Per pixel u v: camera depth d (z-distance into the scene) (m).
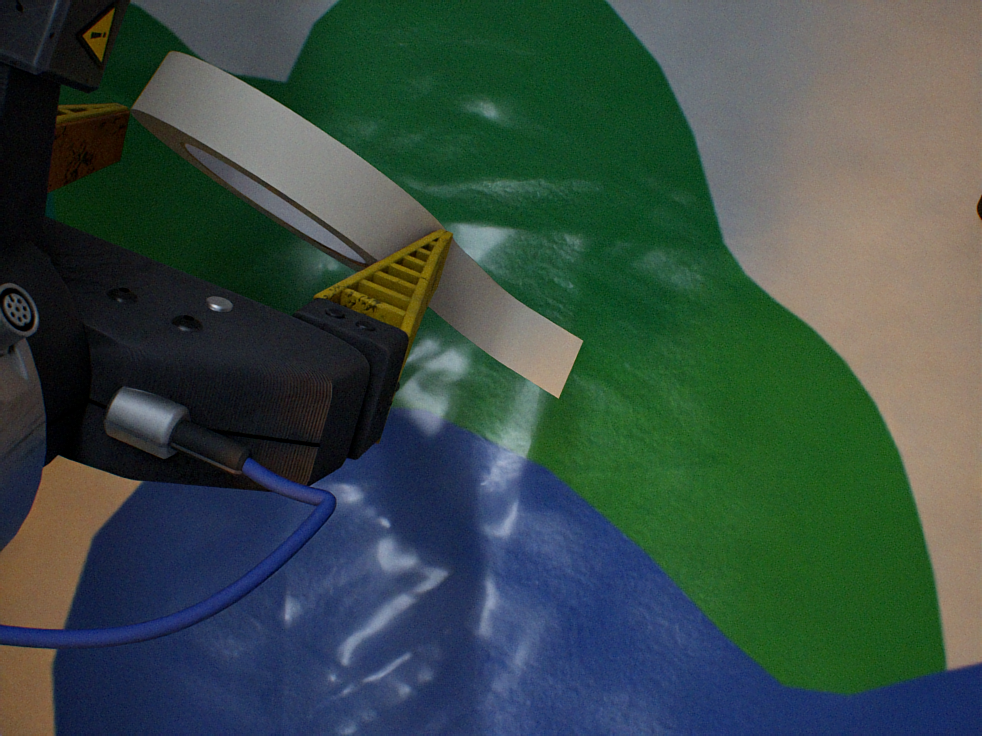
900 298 0.571
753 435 0.546
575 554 0.526
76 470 0.539
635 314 0.567
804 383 0.555
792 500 0.535
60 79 0.275
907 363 0.559
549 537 0.529
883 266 0.577
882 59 0.619
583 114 0.607
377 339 0.344
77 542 0.527
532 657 0.510
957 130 0.604
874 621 0.516
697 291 0.572
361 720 0.501
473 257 0.578
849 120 0.606
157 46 0.621
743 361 0.559
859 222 0.585
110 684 0.506
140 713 0.502
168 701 0.503
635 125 0.605
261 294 0.571
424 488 0.537
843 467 0.541
